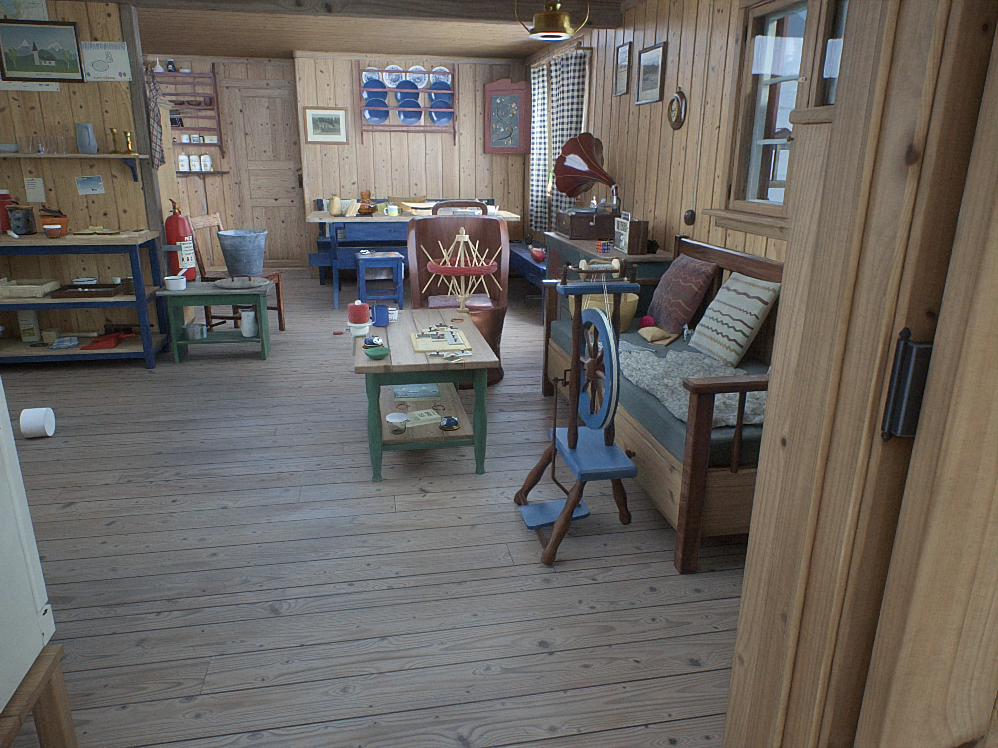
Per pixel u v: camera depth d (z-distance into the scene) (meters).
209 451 3.106
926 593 0.671
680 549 2.207
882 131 0.656
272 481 2.828
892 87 0.641
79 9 4.041
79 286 4.313
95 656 1.835
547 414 3.597
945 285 0.622
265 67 7.387
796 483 0.817
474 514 2.584
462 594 2.111
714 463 2.196
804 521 0.785
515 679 1.770
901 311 0.658
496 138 7.216
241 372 4.235
